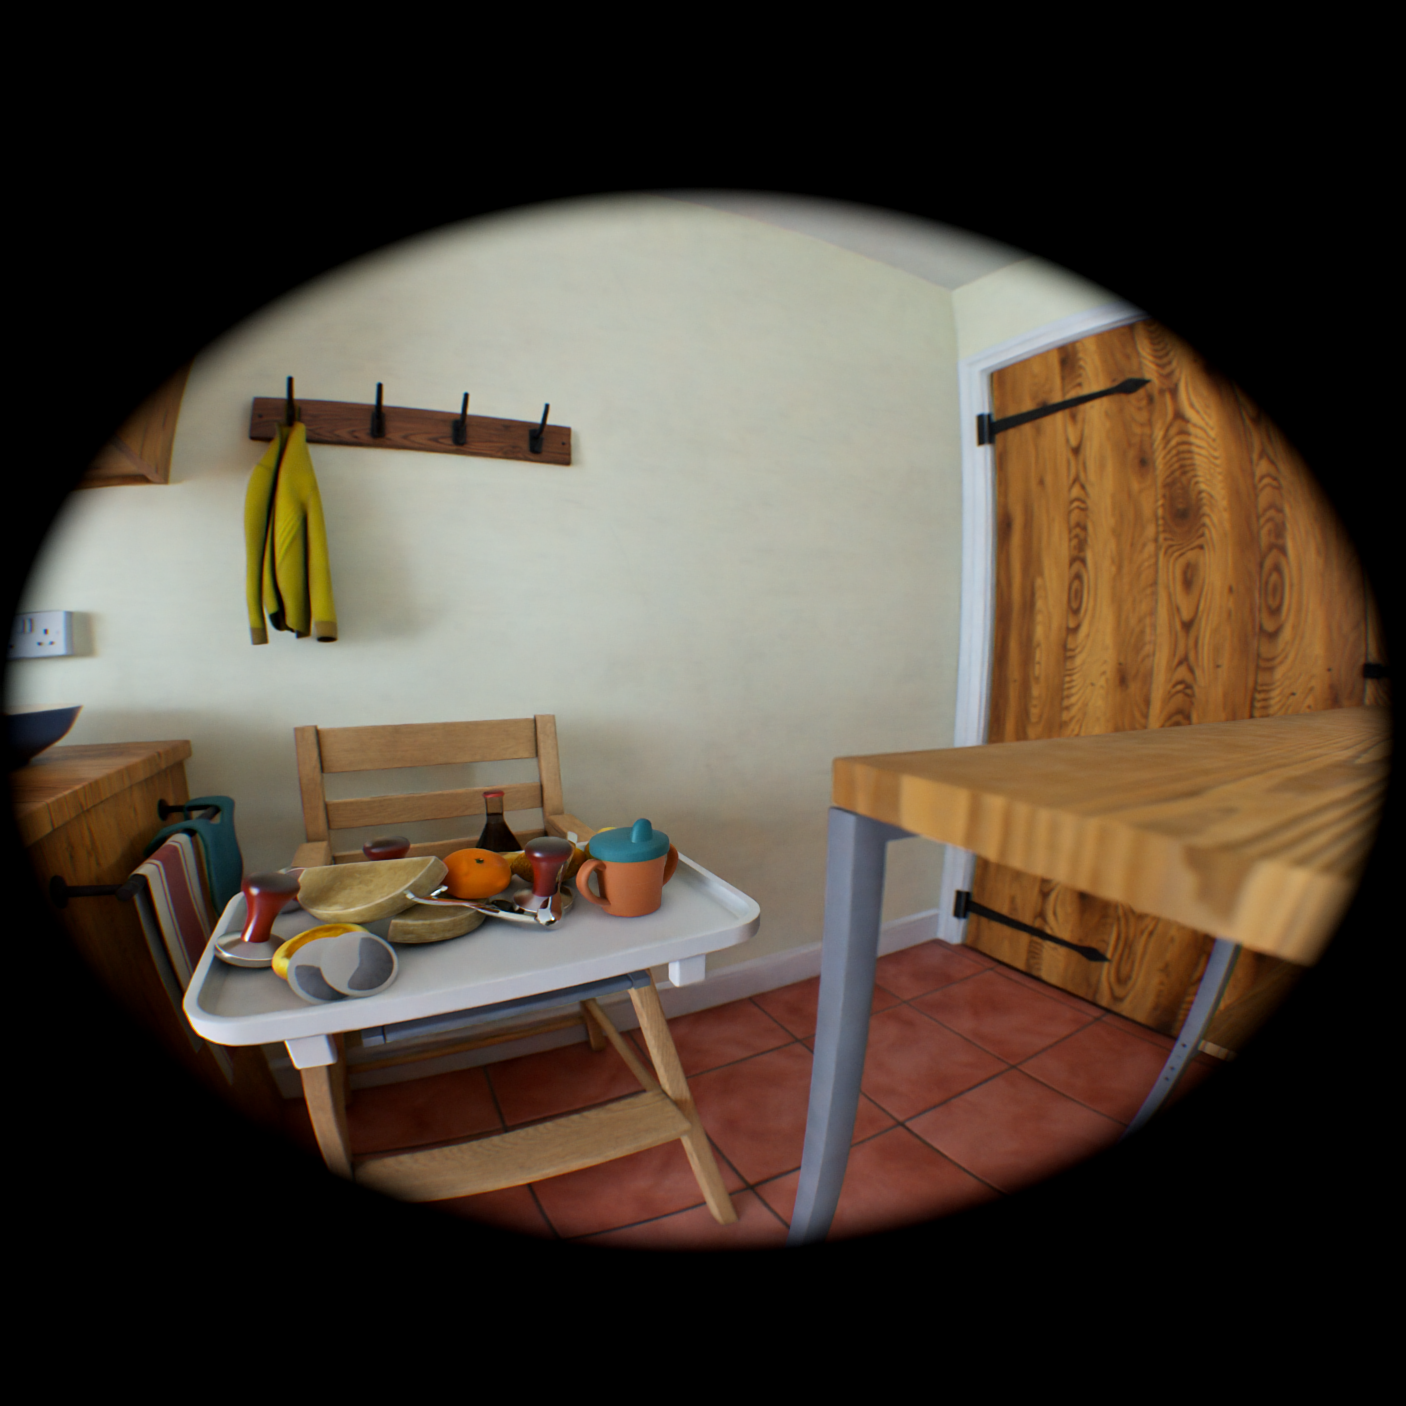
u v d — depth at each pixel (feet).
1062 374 4.023
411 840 3.393
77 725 2.543
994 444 4.752
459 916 1.649
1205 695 3.535
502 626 3.458
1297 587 2.969
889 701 4.927
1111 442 3.827
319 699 3.076
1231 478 3.180
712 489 3.933
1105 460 3.895
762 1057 3.846
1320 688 2.925
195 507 2.657
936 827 0.842
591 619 3.692
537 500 3.437
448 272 2.949
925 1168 2.720
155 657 2.685
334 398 2.854
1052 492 4.304
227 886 2.387
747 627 4.208
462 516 3.265
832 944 1.090
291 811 3.080
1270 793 0.707
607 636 3.754
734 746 4.303
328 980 1.277
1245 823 0.576
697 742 4.159
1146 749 1.112
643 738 3.968
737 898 1.869
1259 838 0.522
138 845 2.130
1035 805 0.696
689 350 3.703
